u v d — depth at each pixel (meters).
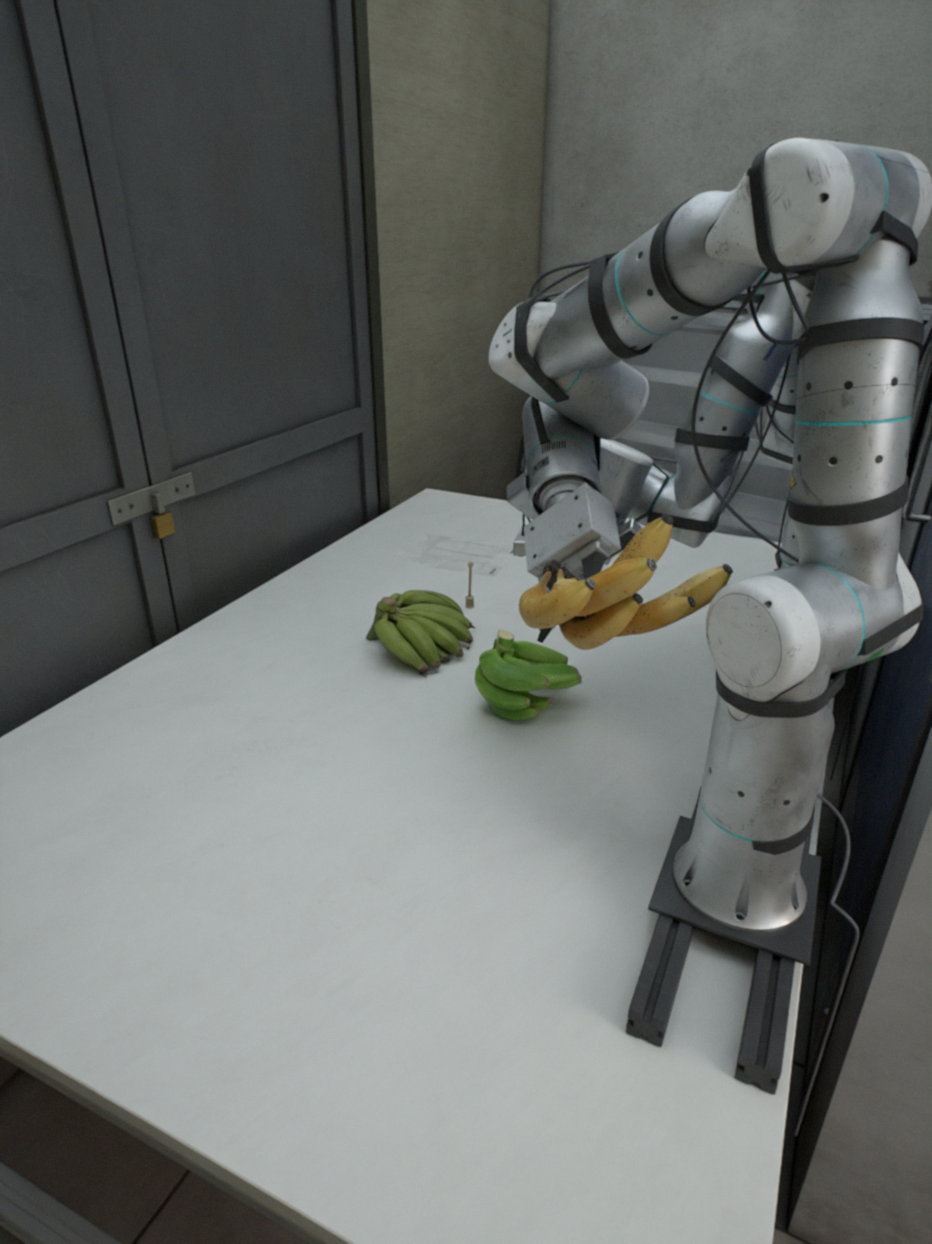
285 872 1.072
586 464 1.054
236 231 1.688
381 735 1.353
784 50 2.563
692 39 2.660
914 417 2.477
